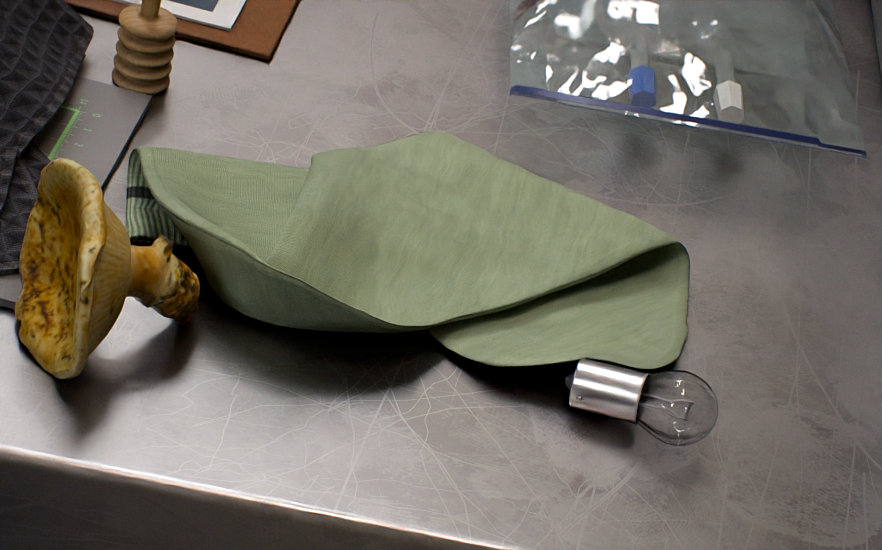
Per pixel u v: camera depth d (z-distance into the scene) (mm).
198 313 782
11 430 721
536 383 785
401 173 848
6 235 783
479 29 960
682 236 869
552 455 758
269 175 833
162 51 869
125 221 814
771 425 790
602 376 767
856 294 860
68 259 753
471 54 943
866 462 784
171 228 811
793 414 797
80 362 725
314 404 756
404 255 811
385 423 755
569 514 737
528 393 780
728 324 831
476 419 765
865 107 967
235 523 720
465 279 812
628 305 824
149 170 811
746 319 835
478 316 803
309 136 876
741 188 902
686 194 892
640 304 825
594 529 733
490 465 748
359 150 850
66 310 747
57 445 719
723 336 825
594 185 885
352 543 720
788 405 801
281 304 769
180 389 750
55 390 739
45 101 830
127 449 723
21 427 722
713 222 880
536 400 778
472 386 778
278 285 763
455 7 970
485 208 843
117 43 876
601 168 895
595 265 822
